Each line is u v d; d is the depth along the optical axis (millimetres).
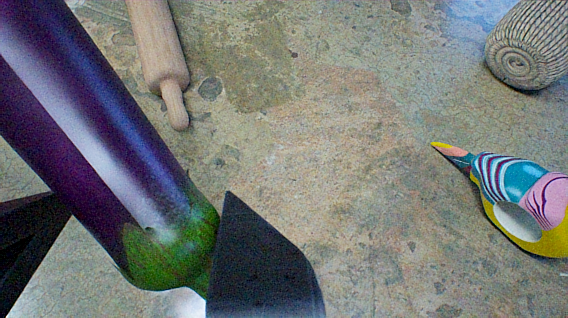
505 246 363
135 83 446
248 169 400
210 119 425
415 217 376
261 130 418
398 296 348
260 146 410
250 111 427
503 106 421
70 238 377
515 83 413
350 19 474
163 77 405
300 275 80
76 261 368
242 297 72
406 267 358
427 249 364
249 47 462
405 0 484
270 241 97
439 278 353
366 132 413
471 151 401
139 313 349
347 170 397
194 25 477
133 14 439
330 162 401
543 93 426
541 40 367
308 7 484
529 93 426
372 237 369
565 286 347
